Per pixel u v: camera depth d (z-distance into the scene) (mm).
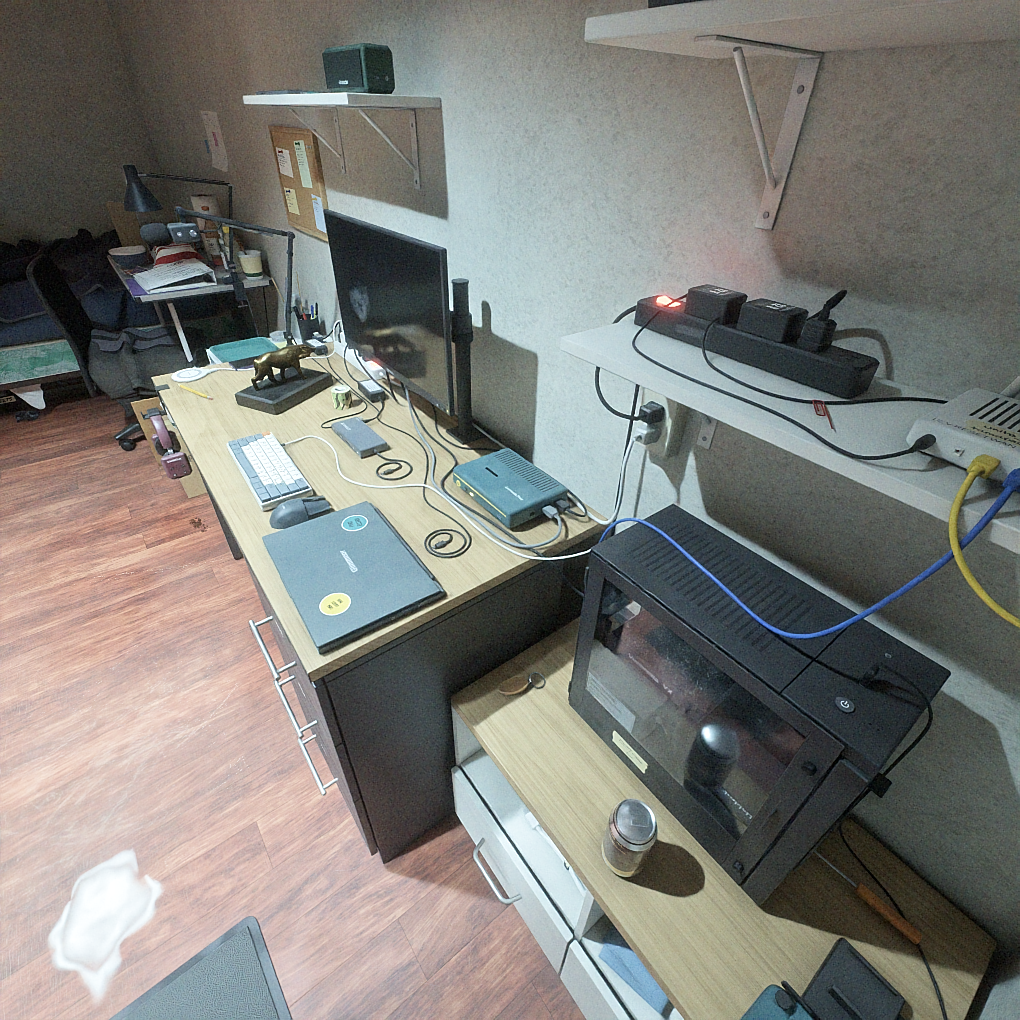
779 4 381
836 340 629
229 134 2181
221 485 1128
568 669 1055
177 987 1026
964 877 739
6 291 2538
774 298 669
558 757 909
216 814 1286
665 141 711
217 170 2516
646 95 709
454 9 933
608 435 1001
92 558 2002
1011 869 683
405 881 1182
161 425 1509
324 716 829
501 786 1092
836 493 693
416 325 1071
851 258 587
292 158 1714
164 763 1383
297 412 1409
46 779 1343
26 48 3050
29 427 2801
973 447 426
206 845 1231
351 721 873
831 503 703
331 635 786
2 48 2999
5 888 1155
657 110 704
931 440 441
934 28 395
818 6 364
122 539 2094
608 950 873
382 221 1409
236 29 1739
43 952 1069
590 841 805
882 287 574
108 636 1709
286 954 1075
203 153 2610
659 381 587
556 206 904
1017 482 391
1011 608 583
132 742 1426
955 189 501
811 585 770
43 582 1896
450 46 973
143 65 2972
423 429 1341
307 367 1658
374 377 1583
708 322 646
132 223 2526
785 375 591
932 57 482
